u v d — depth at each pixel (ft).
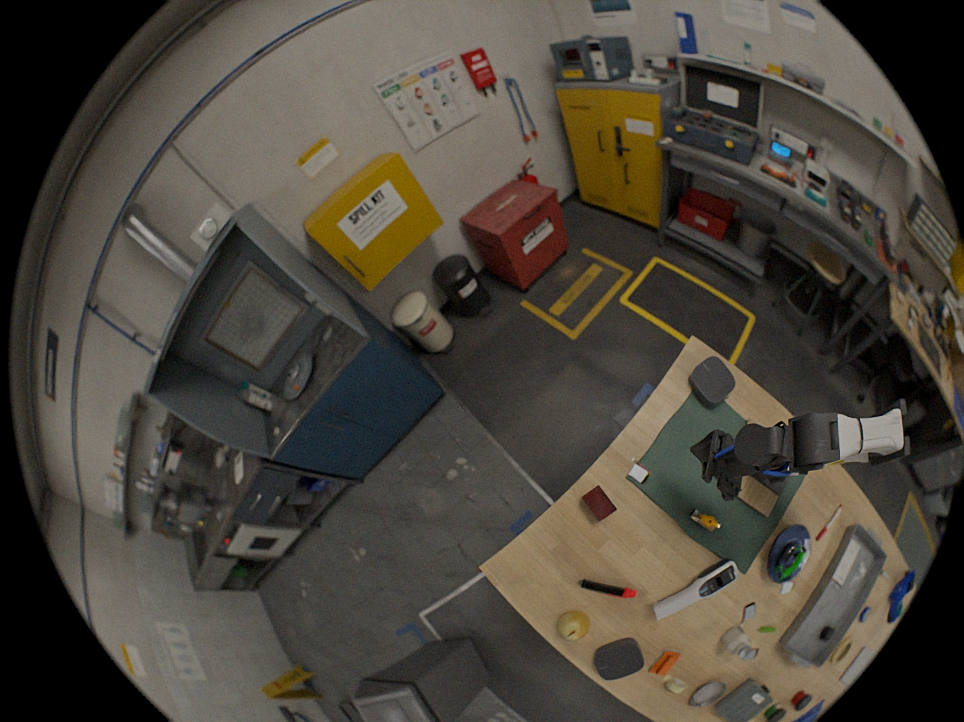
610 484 1.985
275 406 4.283
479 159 5.331
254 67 1.417
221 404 3.383
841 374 2.758
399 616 4.202
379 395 4.796
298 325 4.500
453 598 4.159
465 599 4.089
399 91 3.302
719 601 1.121
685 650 0.999
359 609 4.481
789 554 0.900
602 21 2.699
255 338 3.981
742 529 1.336
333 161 3.562
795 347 3.613
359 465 5.508
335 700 2.869
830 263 2.328
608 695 2.137
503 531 4.555
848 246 1.543
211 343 3.314
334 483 5.668
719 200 4.505
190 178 1.885
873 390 2.029
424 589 4.405
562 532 1.943
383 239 4.346
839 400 2.636
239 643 2.873
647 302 5.486
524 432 5.304
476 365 6.395
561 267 6.787
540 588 1.765
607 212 7.139
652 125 3.627
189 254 2.561
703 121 2.922
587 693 2.306
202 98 1.104
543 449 5.021
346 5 1.405
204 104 1.247
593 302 6.007
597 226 7.013
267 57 1.428
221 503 3.694
